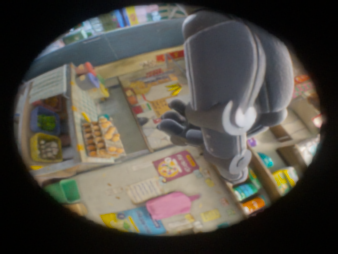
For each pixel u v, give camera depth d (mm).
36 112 915
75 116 790
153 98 1497
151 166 1139
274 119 59
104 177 1113
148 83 1193
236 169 64
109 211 965
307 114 1137
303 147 910
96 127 782
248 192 870
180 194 973
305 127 1195
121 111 1441
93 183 1090
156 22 1185
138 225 897
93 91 1167
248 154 66
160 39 1442
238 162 62
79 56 1303
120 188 1056
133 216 938
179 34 1417
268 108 55
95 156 745
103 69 1526
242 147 60
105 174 1126
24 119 846
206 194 996
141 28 1208
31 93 860
